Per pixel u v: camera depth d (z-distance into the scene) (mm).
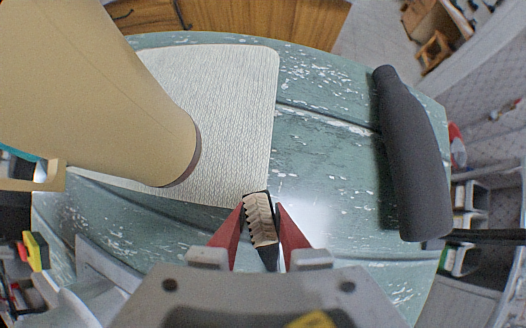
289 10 376
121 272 167
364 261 202
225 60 248
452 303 437
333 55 265
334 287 54
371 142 236
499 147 653
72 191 198
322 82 251
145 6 365
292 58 258
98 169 92
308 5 347
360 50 1334
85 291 107
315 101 244
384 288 192
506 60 302
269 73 246
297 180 221
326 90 249
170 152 152
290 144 230
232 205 207
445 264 672
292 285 57
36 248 123
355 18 1449
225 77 242
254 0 360
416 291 189
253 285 57
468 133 1045
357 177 225
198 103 232
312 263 72
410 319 176
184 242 199
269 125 229
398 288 192
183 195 207
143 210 203
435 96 1017
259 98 236
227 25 461
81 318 74
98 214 195
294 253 80
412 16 1252
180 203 209
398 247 206
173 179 185
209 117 228
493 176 700
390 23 1503
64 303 75
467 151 1049
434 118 255
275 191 217
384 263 201
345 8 323
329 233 209
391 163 197
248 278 61
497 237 83
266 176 216
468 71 624
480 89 662
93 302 102
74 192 198
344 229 210
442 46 964
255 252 201
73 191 198
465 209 659
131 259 187
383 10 1567
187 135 178
